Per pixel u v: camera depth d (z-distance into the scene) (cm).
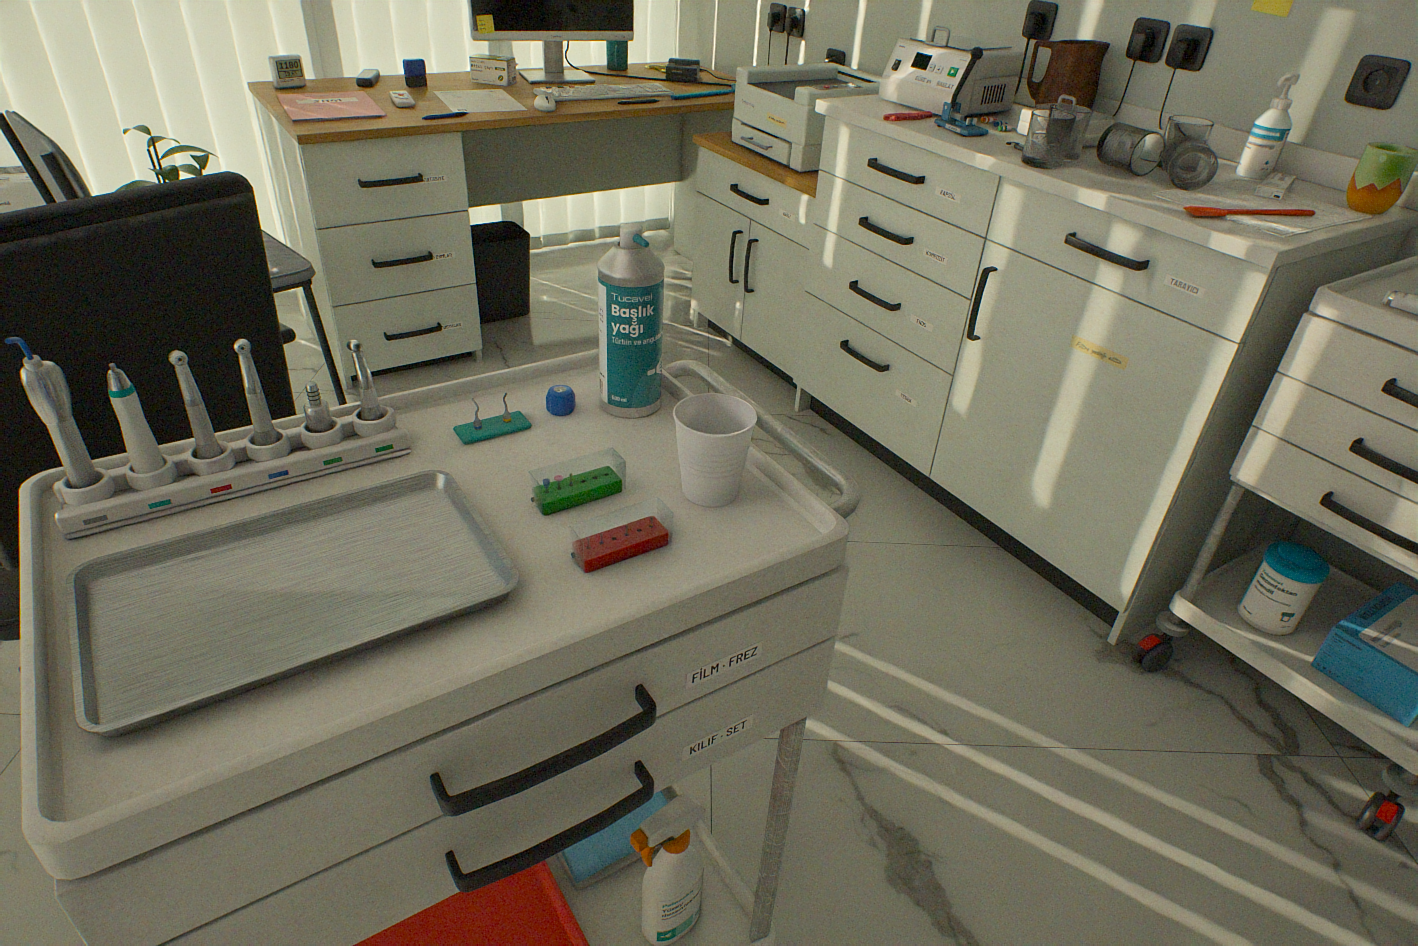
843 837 147.3
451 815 59.0
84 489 69.0
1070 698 175.9
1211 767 163.7
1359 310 134.8
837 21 271.8
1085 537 185.4
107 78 259.2
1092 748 165.8
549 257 359.9
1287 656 165.1
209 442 73.3
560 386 89.3
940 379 208.7
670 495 78.8
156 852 50.9
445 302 262.7
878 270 216.6
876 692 174.4
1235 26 179.0
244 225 112.5
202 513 73.0
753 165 251.3
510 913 111.1
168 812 49.7
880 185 208.4
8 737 154.5
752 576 68.6
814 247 235.0
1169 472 165.1
